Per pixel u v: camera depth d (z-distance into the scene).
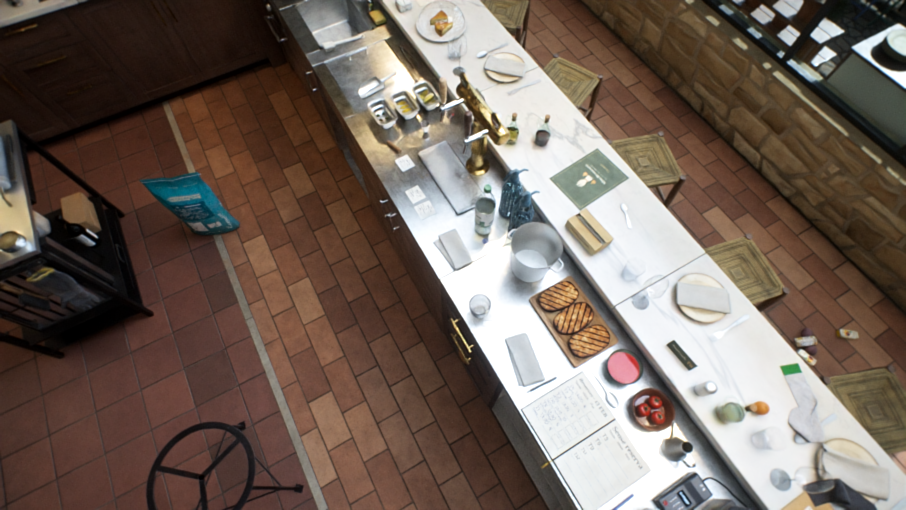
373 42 2.620
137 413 2.581
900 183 2.539
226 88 3.646
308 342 2.757
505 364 1.826
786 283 2.918
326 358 2.714
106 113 3.364
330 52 2.586
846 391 1.941
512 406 2.190
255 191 3.224
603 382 1.795
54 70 2.984
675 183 2.427
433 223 2.106
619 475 1.638
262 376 2.669
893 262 2.753
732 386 1.661
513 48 2.412
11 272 2.043
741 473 1.539
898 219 2.629
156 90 3.411
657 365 1.707
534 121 2.198
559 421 1.721
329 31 2.949
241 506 1.920
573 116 2.211
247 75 3.708
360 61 2.566
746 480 1.531
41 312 2.423
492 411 2.587
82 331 2.683
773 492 1.513
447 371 2.681
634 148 2.495
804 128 2.860
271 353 2.728
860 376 1.957
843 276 2.938
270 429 2.544
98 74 3.127
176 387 2.643
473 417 2.570
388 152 2.281
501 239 2.069
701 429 1.704
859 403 1.920
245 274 2.949
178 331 2.786
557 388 1.774
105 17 2.891
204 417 2.571
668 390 1.782
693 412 1.632
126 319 2.820
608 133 3.445
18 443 2.514
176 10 3.051
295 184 3.250
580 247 1.905
